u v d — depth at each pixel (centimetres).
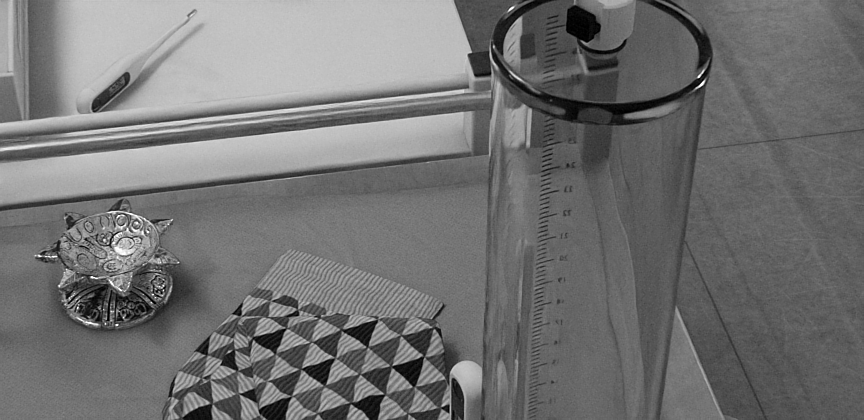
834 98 245.0
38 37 111.7
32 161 101.8
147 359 80.6
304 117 87.3
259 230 87.7
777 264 217.9
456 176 91.2
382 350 78.8
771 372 203.3
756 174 231.9
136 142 86.1
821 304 212.3
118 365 80.3
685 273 216.7
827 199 227.8
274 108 98.6
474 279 84.8
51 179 100.5
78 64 109.3
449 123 104.5
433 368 78.7
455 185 90.4
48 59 109.8
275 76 108.3
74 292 83.1
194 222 88.1
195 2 114.8
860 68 250.6
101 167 101.3
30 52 110.4
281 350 78.6
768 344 206.9
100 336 81.8
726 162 233.9
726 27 258.8
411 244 86.7
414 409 77.1
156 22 113.0
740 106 243.6
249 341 79.0
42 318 82.8
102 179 100.5
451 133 103.7
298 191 90.3
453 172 91.5
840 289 214.3
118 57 109.9
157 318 82.7
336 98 98.9
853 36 256.9
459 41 111.2
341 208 88.9
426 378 78.4
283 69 108.9
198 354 80.3
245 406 76.4
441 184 90.7
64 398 78.7
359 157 102.0
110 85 105.1
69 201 99.6
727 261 218.4
